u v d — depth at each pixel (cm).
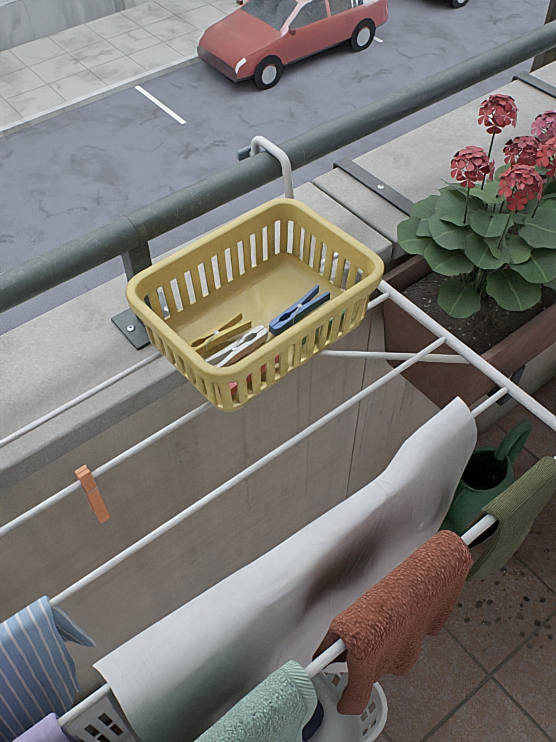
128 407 75.6
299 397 104.3
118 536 96.0
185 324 67.7
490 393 98.0
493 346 87.4
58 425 72.2
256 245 69.6
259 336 64.7
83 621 105.3
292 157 77.1
